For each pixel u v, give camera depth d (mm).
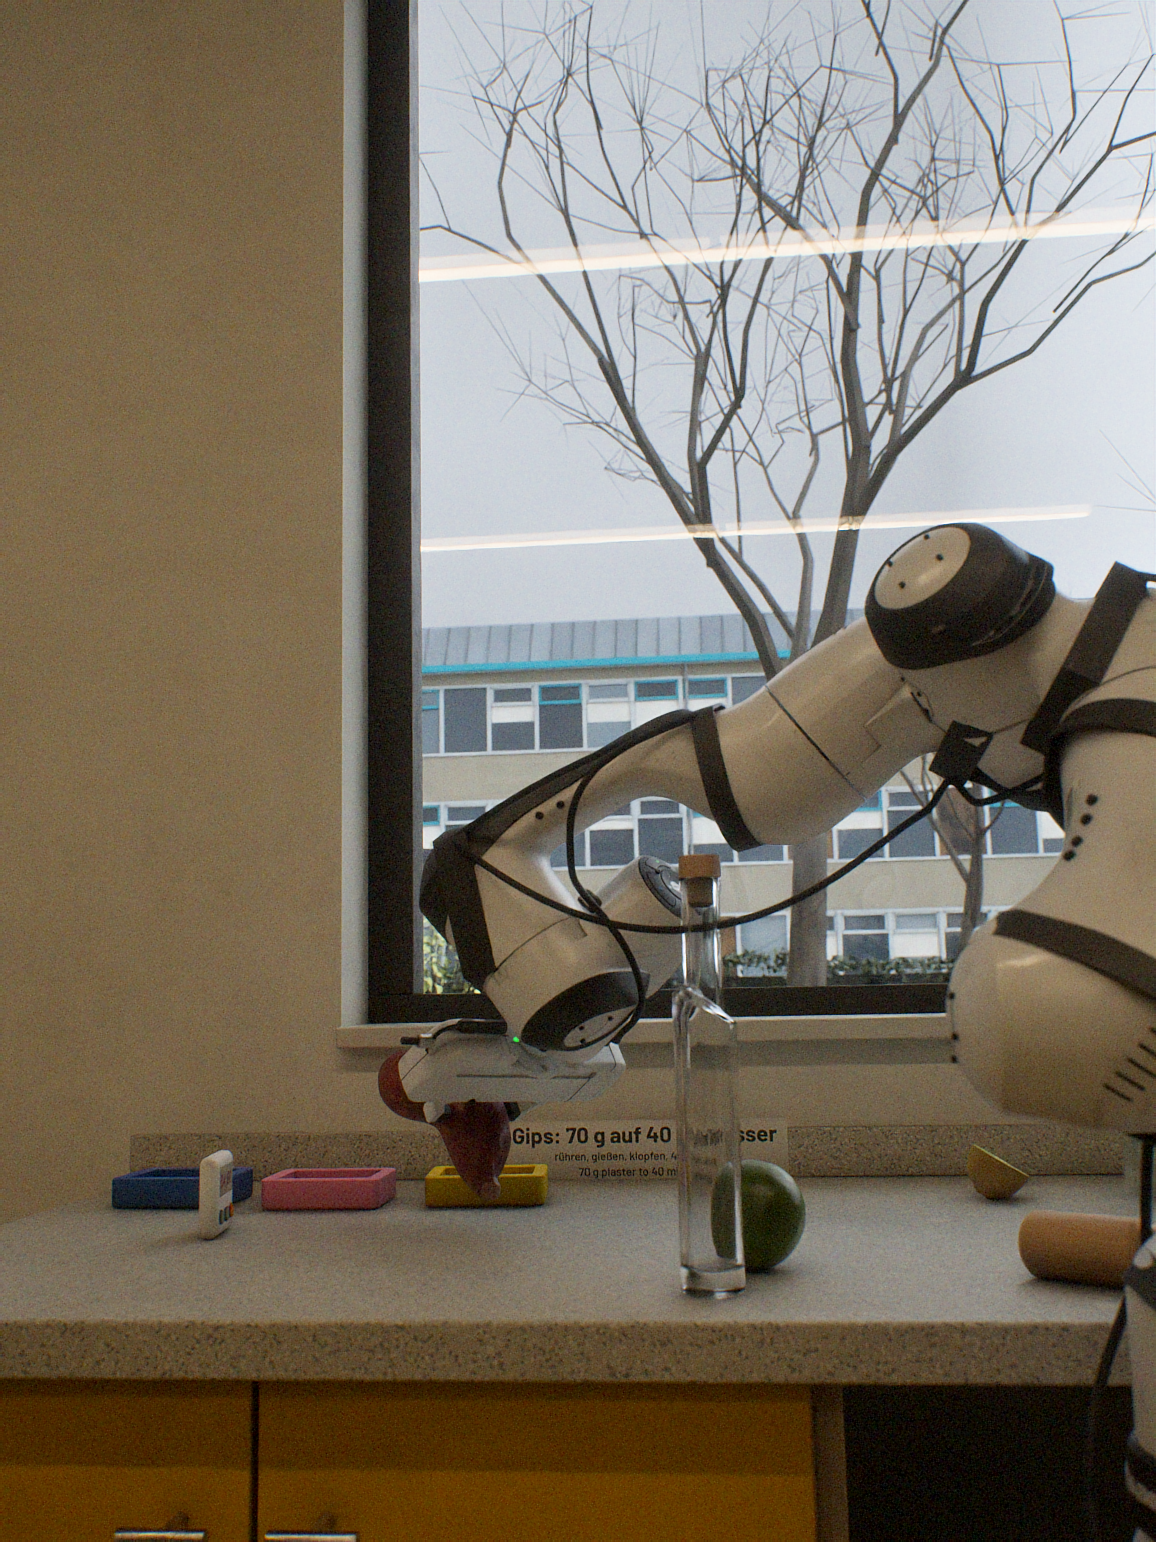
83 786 1693
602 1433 909
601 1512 903
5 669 1724
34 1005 1662
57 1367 921
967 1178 1492
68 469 1752
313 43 1799
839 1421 915
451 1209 1355
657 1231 1211
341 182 1768
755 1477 896
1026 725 926
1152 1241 687
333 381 1732
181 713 1693
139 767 1689
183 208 1785
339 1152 1583
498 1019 1266
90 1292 1009
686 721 1048
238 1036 1632
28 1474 943
